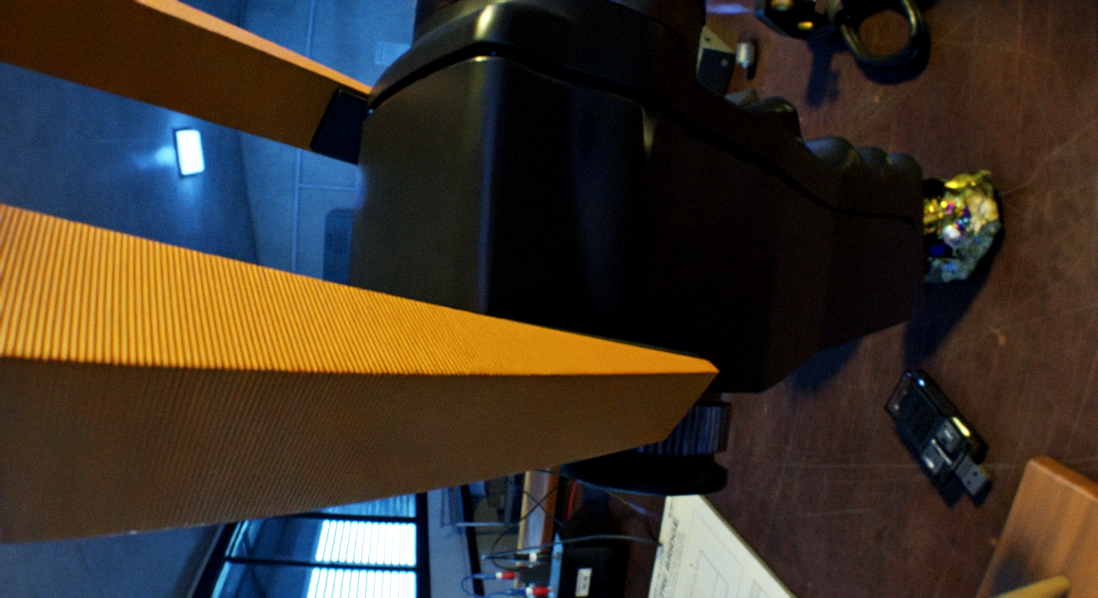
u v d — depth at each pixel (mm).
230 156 5093
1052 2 227
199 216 4241
